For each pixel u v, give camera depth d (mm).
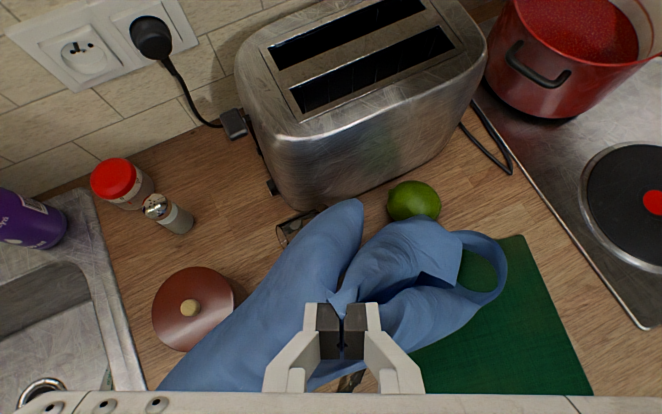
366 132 331
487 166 502
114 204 483
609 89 446
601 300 441
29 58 344
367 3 355
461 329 435
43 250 490
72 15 318
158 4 336
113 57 363
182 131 534
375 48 338
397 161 432
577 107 475
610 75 413
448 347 429
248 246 482
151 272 476
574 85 433
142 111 464
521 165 494
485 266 456
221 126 511
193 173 518
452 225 478
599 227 457
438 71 328
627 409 93
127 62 381
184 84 414
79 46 351
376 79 380
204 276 384
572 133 505
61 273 522
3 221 406
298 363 122
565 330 429
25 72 354
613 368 417
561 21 488
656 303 431
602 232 455
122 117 458
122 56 373
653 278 440
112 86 411
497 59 484
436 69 329
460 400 97
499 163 496
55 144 449
